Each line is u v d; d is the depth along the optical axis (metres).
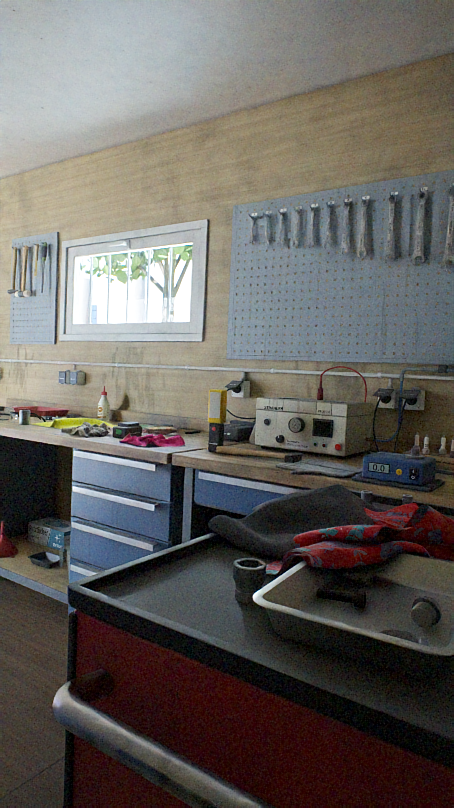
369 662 0.463
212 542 0.765
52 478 3.390
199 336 2.762
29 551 2.957
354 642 0.464
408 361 2.167
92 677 0.525
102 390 3.190
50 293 3.416
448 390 2.100
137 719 0.519
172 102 2.553
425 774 0.367
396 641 0.435
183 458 1.934
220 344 2.705
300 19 1.916
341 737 0.401
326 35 2.000
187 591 0.604
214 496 1.922
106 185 3.139
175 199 2.850
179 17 1.934
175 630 0.485
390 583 0.648
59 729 1.798
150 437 2.236
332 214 2.338
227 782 0.389
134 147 3.009
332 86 2.344
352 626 0.458
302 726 0.419
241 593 0.580
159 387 2.938
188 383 2.825
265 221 2.526
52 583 2.538
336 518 0.845
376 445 2.057
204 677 0.472
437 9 1.833
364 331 2.267
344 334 2.317
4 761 1.642
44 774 1.597
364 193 2.256
